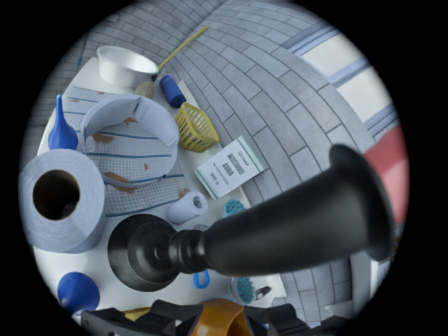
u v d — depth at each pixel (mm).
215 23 378
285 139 305
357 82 165
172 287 161
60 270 57
